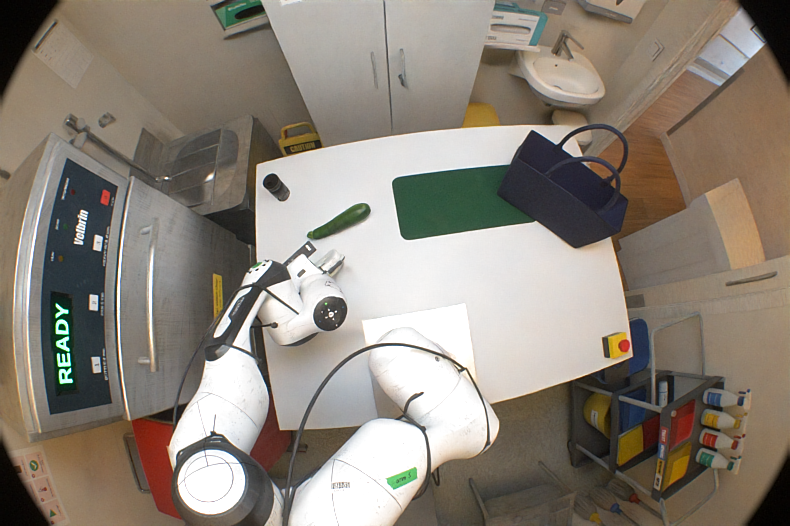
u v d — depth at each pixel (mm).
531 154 742
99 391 321
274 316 509
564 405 1536
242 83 1104
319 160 886
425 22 605
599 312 778
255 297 448
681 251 1119
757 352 521
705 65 1923
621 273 1677
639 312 1334
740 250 807
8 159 277
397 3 537
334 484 240
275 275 499
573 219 696
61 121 479
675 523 492
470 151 881
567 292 793
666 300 1157
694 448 663
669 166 1837
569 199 641
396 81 835
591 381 1419
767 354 465
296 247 835
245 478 188
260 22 743
